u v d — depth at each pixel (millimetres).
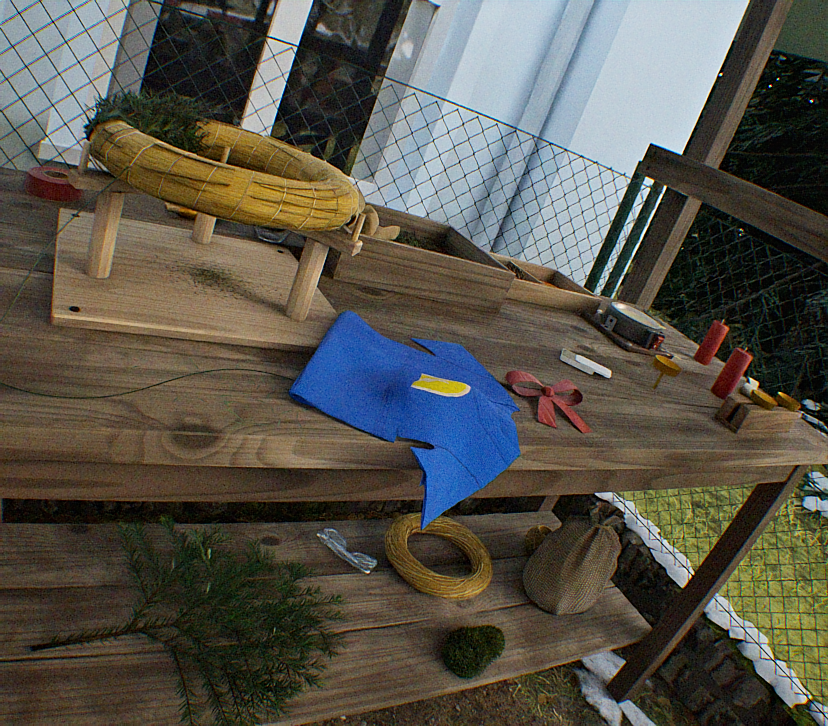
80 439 436
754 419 982
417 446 590
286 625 1059
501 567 1485
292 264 869
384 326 820
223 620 1023
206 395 529
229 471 563
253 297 718
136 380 509
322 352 621
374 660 1111
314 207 594
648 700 1511
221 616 1038
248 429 508
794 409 1064
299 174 747
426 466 544
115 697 861
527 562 1467
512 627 1312
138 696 878
